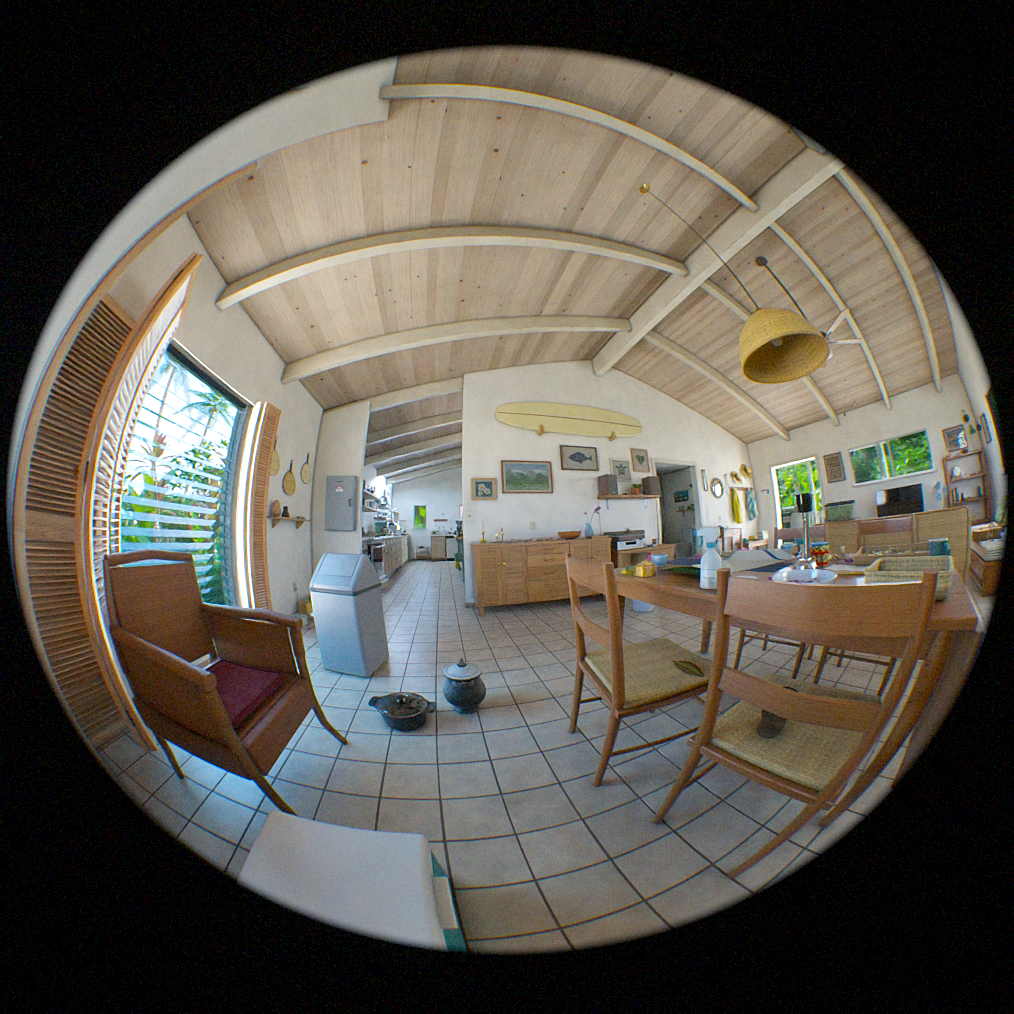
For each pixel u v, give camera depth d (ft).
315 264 3.298
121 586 0.809
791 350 2.241
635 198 3.276
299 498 8.631
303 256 3.155
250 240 1.986
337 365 7.168
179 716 0.622
